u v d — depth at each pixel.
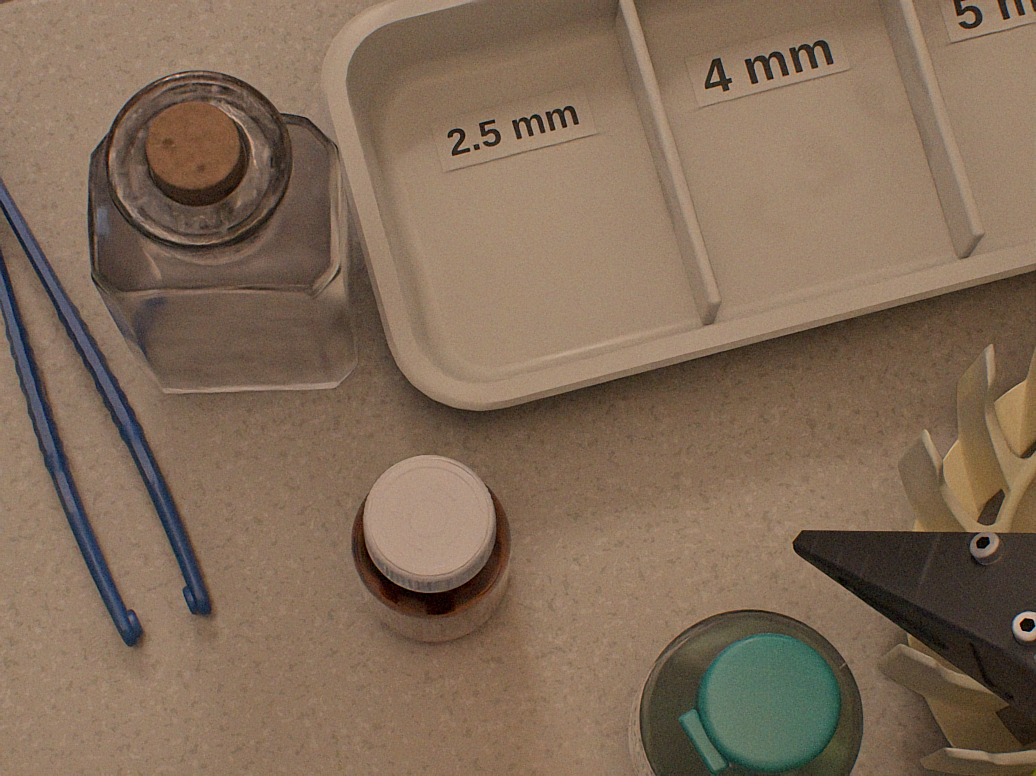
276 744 0.659
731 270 0.678
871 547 0.563
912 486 0.650
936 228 0.680
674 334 0.648
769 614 0.618
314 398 0.674
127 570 0.666
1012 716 0.663
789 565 0.668
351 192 0.652
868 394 0.676
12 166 0.683
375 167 0.666
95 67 0.687
